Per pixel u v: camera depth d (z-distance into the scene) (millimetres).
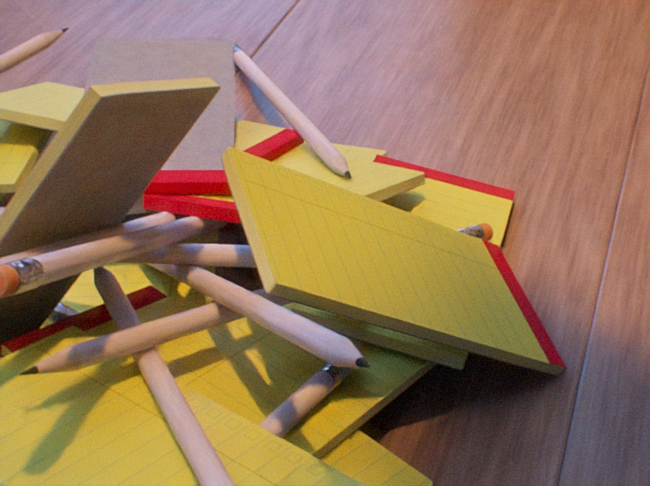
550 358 360
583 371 367
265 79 502
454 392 359
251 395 323
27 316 358
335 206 345
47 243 324
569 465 333
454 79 538
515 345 352
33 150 433
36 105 442
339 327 356
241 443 287
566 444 342
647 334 381
